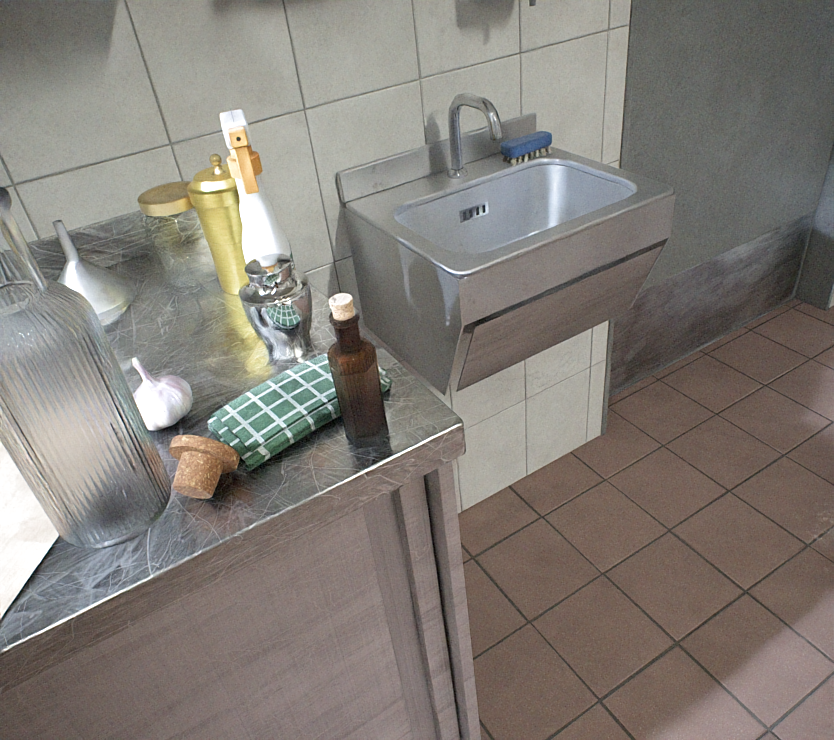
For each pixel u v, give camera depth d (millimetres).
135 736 638
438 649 851
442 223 1132
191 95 925
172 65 896
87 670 571
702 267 1921
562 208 1208
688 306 1974
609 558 1530
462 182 1125
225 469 574
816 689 1253
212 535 529
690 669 1306
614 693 1285
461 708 932
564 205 1202
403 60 1061
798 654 1308
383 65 1048
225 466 567
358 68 1029
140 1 845
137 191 945
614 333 1846
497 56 1146
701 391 1959
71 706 580
